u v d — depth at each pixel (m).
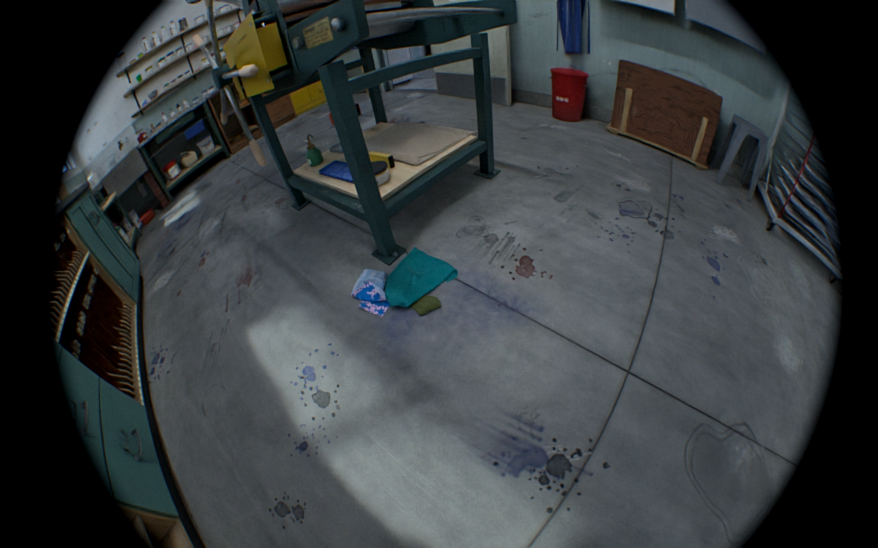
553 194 1.146
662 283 0.786
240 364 0.768
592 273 0.852
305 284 0.966
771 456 0.316
